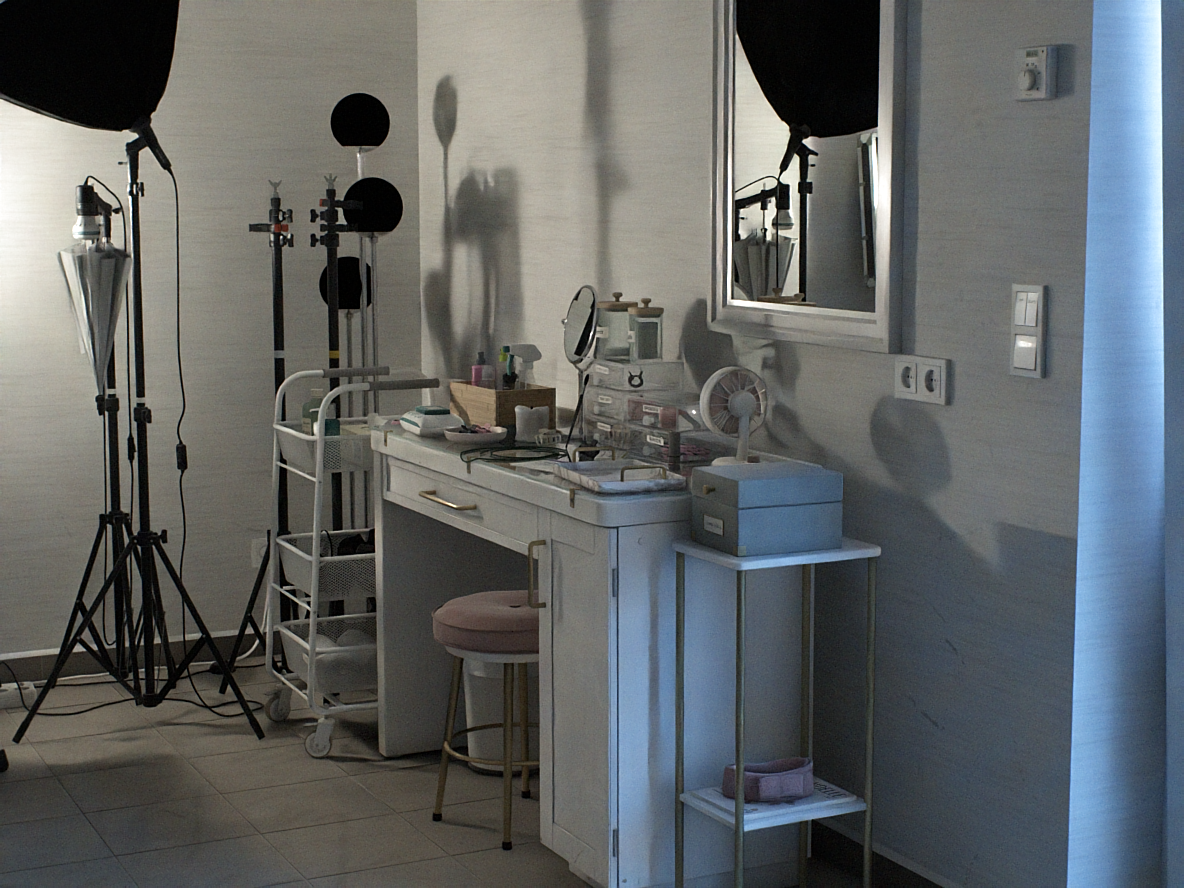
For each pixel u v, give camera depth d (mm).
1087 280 3079
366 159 5531
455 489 4067
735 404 3645
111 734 4757
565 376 4810
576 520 3540
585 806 3586
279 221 5025
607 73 4510
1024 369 3209
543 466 3798
